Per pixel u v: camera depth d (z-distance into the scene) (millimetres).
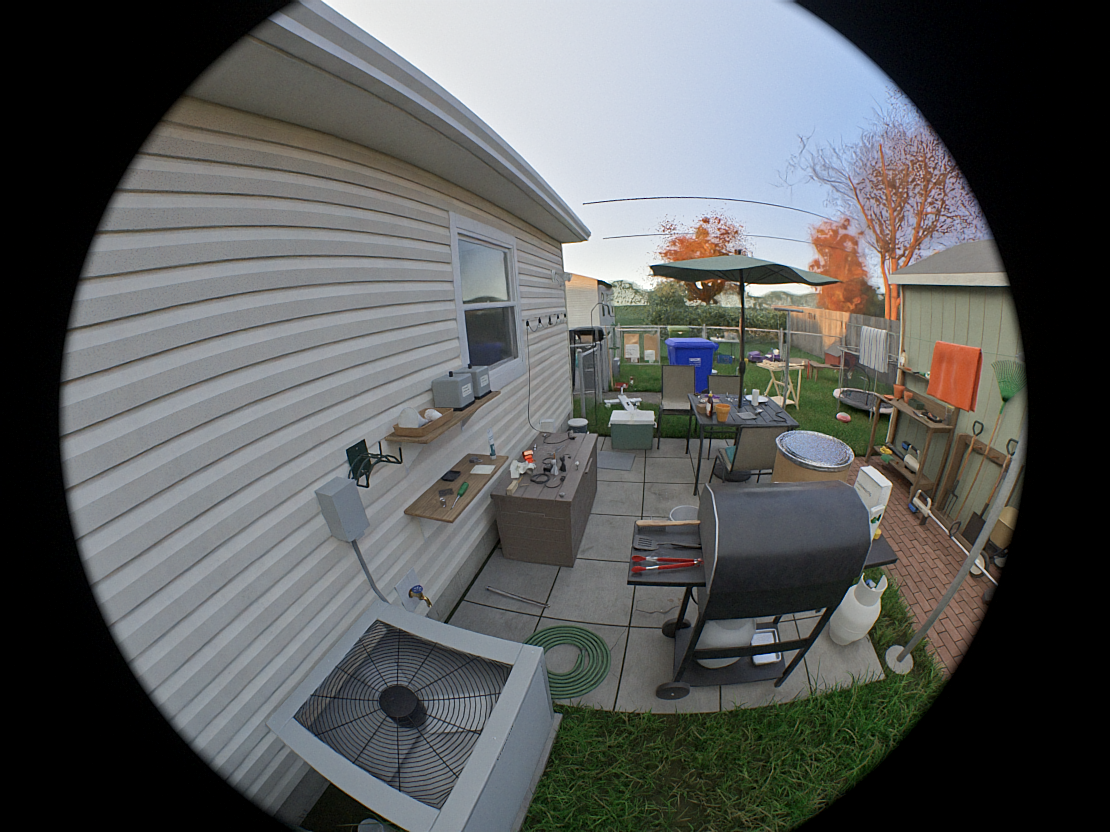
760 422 2664
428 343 1741
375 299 1326
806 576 822
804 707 855
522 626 1816
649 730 1046
